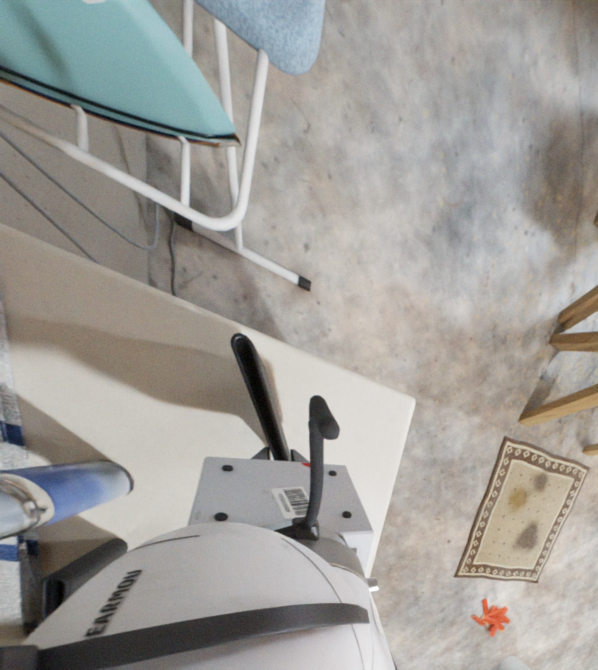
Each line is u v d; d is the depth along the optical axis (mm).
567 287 1228
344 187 860
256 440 297
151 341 241
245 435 292
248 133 227
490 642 2068
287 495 172
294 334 957
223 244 805
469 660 2064
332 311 969
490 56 860
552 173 1040
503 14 835
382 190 893
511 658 2209
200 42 675
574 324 1271
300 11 203
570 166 1051
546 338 1287
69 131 501
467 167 946
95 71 178
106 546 267
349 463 341
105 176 594
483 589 1811
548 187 1053
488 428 1364
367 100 807
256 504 159
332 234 892
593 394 1060
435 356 1147
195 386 263
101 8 158
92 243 586
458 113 885
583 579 2177
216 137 219
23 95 422
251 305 890
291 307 927
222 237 796
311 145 803
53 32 163
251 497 162
